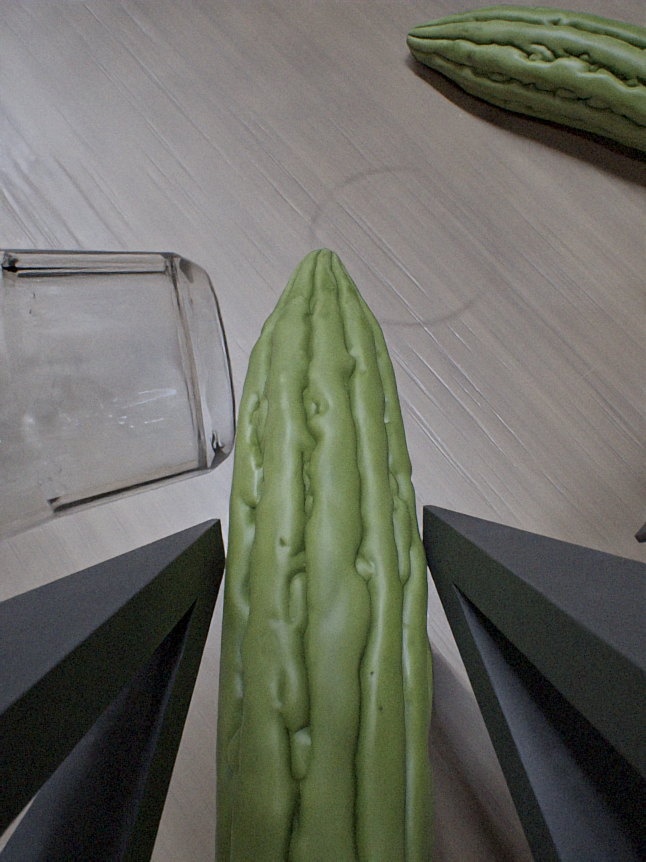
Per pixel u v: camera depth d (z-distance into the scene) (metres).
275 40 0.247
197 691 0.167
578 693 0.060
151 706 0.086
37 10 0.249
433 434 0.193
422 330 0.205
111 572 0.084
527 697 0.084
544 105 0.218
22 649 0.060
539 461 0.191
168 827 0.156
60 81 0.237
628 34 0.201
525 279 0.213
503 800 0.160
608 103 0.207
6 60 0.239
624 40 0.202
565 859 0.068
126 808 0.075
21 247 0.211
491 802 0.160
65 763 0.080
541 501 0.187
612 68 0.202
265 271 0.211
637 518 0.186
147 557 0.091
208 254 0.213
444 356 0.202
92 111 0.232
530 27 0.208
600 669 0.056
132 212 0.217
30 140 0.227
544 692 0.085
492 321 0.207
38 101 0.233
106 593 0.075
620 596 0.064
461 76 0.227
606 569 0.072
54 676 0.056
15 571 0.176
